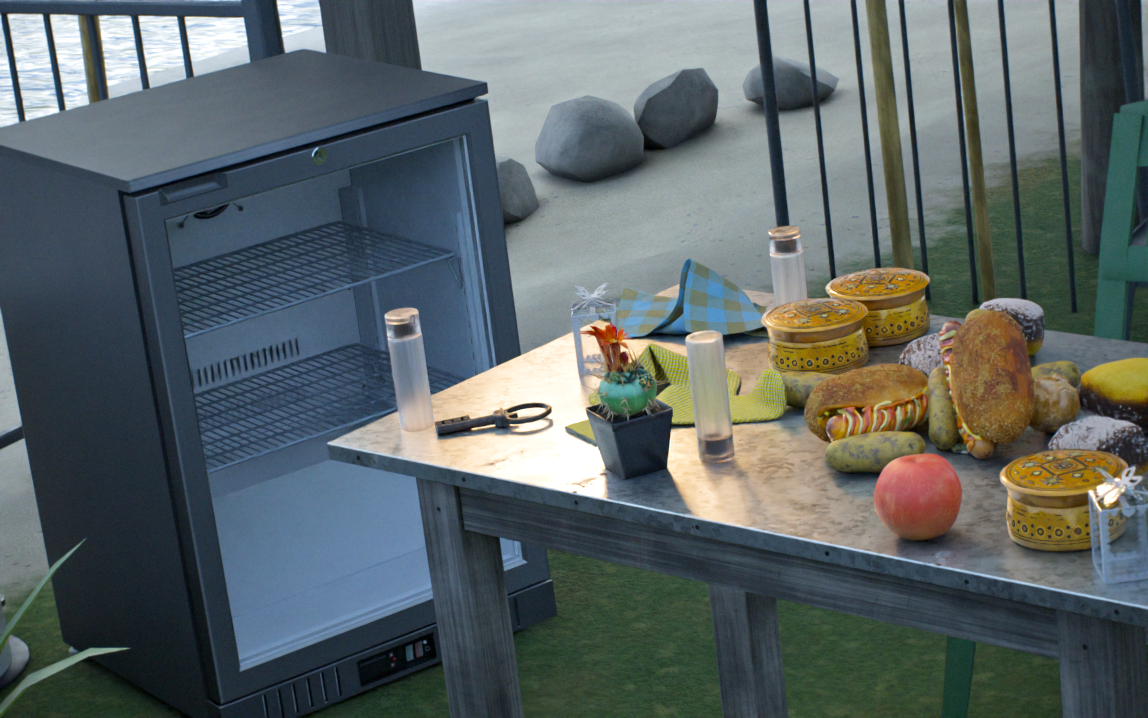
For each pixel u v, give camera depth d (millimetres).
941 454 2914
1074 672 2634
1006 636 2684
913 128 5720
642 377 2931
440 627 3227
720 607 3581
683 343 3366
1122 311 3961
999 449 2907
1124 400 2863
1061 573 2587
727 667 3605
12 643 4642
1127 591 2530
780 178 5943
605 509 2915
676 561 2950
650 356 3205
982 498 2785
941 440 2907
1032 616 2655
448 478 3063
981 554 2653
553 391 3257
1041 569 2601
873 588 2779
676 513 2850
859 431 2913
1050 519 2625
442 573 3196
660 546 2959
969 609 2705
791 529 2771
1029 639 2666
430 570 3209
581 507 2938
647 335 3413
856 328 3186
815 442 2993
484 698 3216
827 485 2871
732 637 3583
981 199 4968
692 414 3109
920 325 3272
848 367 3183
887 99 4420
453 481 3059
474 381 3327
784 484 2888
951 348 2939
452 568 3182
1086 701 2634
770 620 3591
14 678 4518
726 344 3343
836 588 2811
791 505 2831
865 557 2697
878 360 3221
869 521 2765
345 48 4846
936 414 2918
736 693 3609
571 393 3243
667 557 2957
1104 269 3976
